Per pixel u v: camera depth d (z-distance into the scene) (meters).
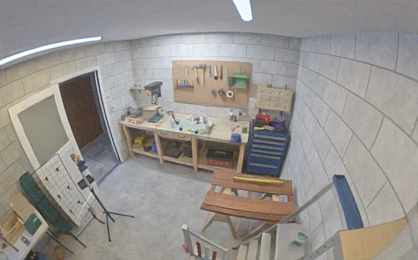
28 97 1.032
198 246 1.298
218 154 2.818
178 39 2.599
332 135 1.068
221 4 0.729
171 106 3.250
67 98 2.718
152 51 2.826
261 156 2.566
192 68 2.719
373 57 0.533
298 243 0.906
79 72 1.897
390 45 0.365
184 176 2.896
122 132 3.110
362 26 0.488
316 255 0.332
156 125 2.745
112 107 2.752
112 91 2.689
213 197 1.613
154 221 2.010
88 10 0.487
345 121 0.885
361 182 0.587
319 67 1.405
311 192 1.253
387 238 0.176
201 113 3.127
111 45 2.409
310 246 0.892
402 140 0.328
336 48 0.992
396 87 0.373
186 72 2.814
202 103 2.999
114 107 2.804
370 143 0.575
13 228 0.536
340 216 0.684
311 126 1.581
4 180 0.721
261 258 1.032
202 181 2.789
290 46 2.147
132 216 2.004
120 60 2.728
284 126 2.607
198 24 1.549
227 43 2.421
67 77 1.702
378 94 0.523
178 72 2.855
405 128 0.314
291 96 2.491
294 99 2.436
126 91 3.072
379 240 0.190
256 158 2.651
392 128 0.406
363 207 0.499
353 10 0.359
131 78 3.151
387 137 0.438
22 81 1.001
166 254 1.561
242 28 1.811
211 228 1.953
